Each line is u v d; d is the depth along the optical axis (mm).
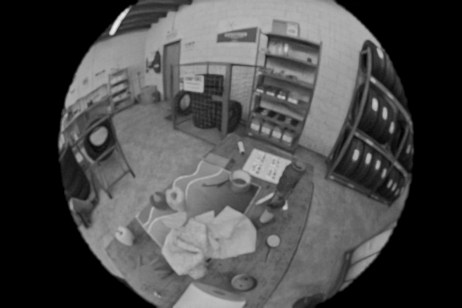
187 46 2419
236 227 453
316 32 1140
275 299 454
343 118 1713
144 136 2221
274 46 1422
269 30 1535
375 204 1162
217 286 246
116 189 1191
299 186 658
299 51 1544
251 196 598
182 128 2366
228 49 2105
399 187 626
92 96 1942
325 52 1297
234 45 2003
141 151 1877
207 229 440
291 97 1733
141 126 2518
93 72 1455
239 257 362
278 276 283
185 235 391
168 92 3824
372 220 924
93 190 895
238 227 454
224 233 405
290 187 289
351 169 1295
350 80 1294
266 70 1667
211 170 705
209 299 127
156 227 401
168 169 1675
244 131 2477
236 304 124
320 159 2148
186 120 2816
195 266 291
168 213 470
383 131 800
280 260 345
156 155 1856
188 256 295
